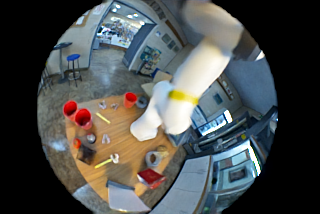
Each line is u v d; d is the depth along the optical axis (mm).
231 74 1370
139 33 1591
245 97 1107
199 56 104
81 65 874
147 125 330
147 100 710
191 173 938
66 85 556
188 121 198
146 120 318
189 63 130
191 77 139
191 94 163
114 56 2547
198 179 672
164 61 3163
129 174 255
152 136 511
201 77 127
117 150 310
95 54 1679
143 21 1972
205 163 945
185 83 155
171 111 198
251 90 618
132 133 432
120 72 2100
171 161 1359
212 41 59
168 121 206
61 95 426
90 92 1041
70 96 626
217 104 2475
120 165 264
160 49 2263
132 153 353
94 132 274
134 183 228
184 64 145
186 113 189
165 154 445
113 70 1916
